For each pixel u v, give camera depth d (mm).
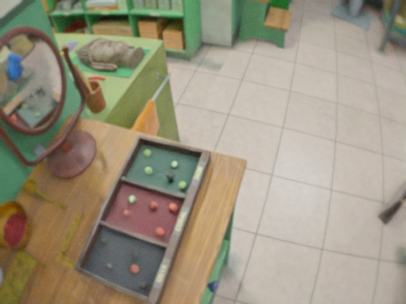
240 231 1328
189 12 1824
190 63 2085
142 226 470
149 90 1075
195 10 1915
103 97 834
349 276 1142
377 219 1302
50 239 458
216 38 2186
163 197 502
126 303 395
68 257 439
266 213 1376
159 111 1218
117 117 902
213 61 2090
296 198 1415
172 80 1977
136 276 417
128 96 935
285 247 1265
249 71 2009
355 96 1846
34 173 547
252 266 1221
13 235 437
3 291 354
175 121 1438
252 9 1984
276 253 1251
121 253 440
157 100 1170
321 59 2099
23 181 531
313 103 1807
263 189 1456
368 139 1617
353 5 2466
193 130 1702
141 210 488
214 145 1632
